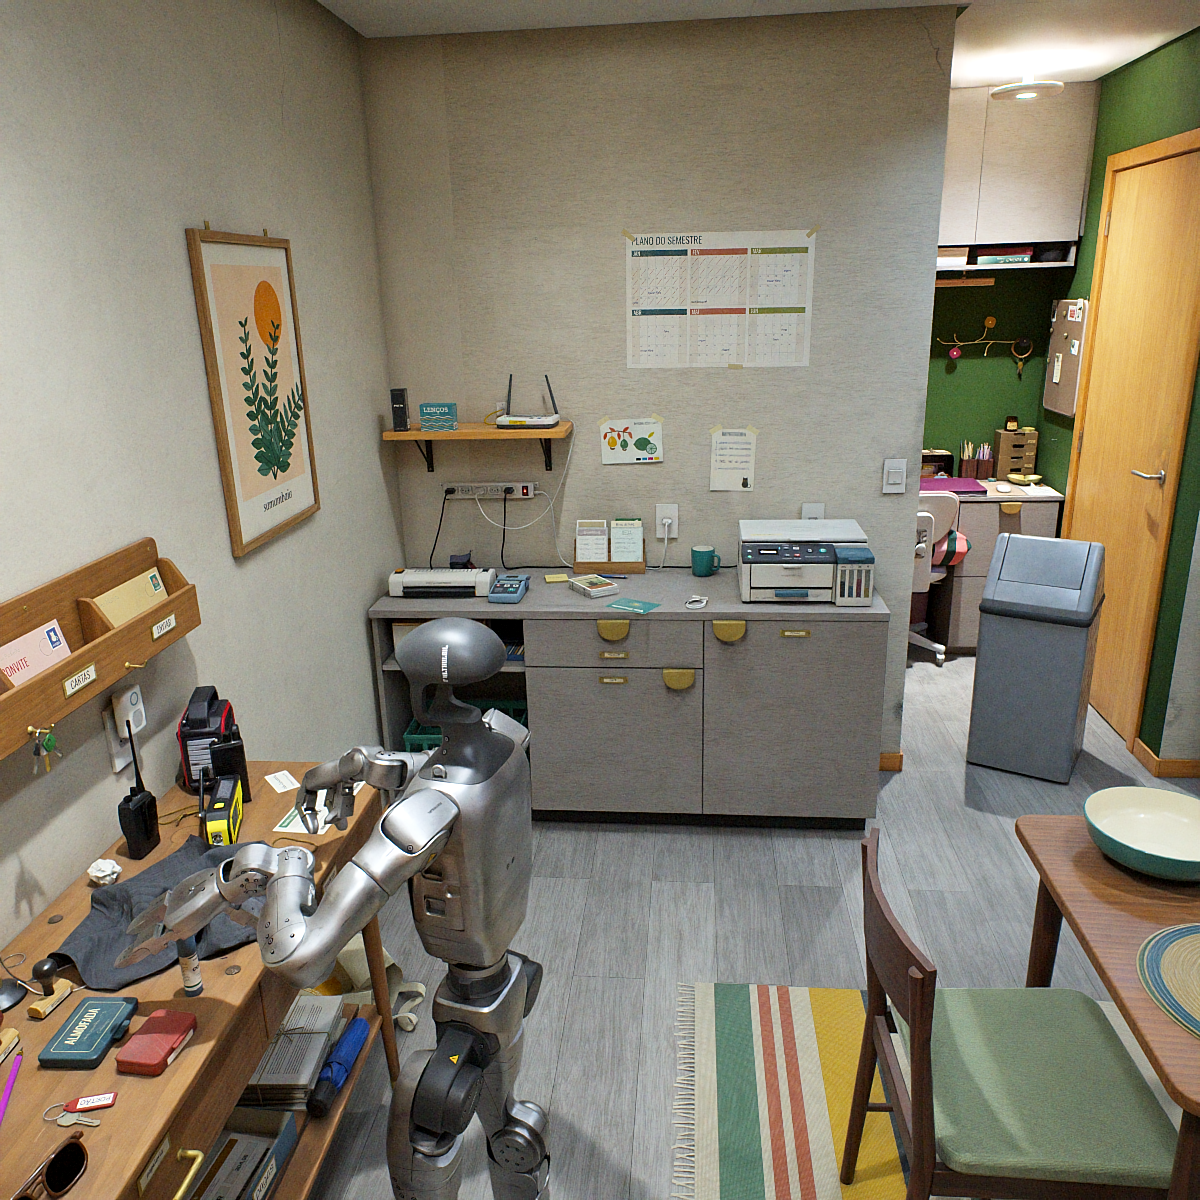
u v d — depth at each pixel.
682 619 2.990
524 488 3.389
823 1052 2.297
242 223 2.265
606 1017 2.431
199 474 2.071
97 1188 1.081
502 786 1.307
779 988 2.508
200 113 2.073
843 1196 1.937
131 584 1.795
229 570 2.206
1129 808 1.799
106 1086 1.220
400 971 2.530
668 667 3.045
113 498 1.766
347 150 2.945
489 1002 1.393
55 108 1.606
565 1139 2.088
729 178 3.059
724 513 3.384
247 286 2.262
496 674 3.633
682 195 3.087
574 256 3.175
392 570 3.395
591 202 3.120
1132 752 3.679
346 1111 2.176
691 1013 2.436
